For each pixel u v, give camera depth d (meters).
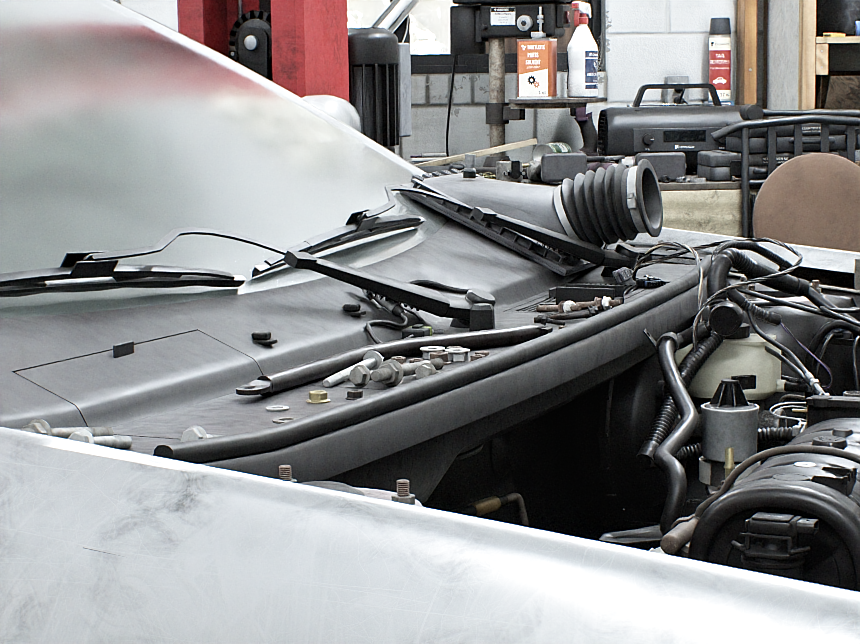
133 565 1.270
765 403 2.602
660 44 5.866
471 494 2.218
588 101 5.462
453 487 2.167
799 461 1.886
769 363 2.447
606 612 1.160
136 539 1.273
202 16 3.835
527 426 2.390
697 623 1.143
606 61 5.856
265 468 1.502
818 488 1.762
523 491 2.386
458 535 1.205
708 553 1.793
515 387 1.926
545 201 2.705
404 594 1.201
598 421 2.453
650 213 2.731
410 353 2.012
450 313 2.200
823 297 2.535
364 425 1.643
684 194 5.258
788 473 1.810
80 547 1.286
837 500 1.744
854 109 5.418
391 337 2.117
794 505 1.747
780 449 1.888
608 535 2.044
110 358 1.738
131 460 1.295
